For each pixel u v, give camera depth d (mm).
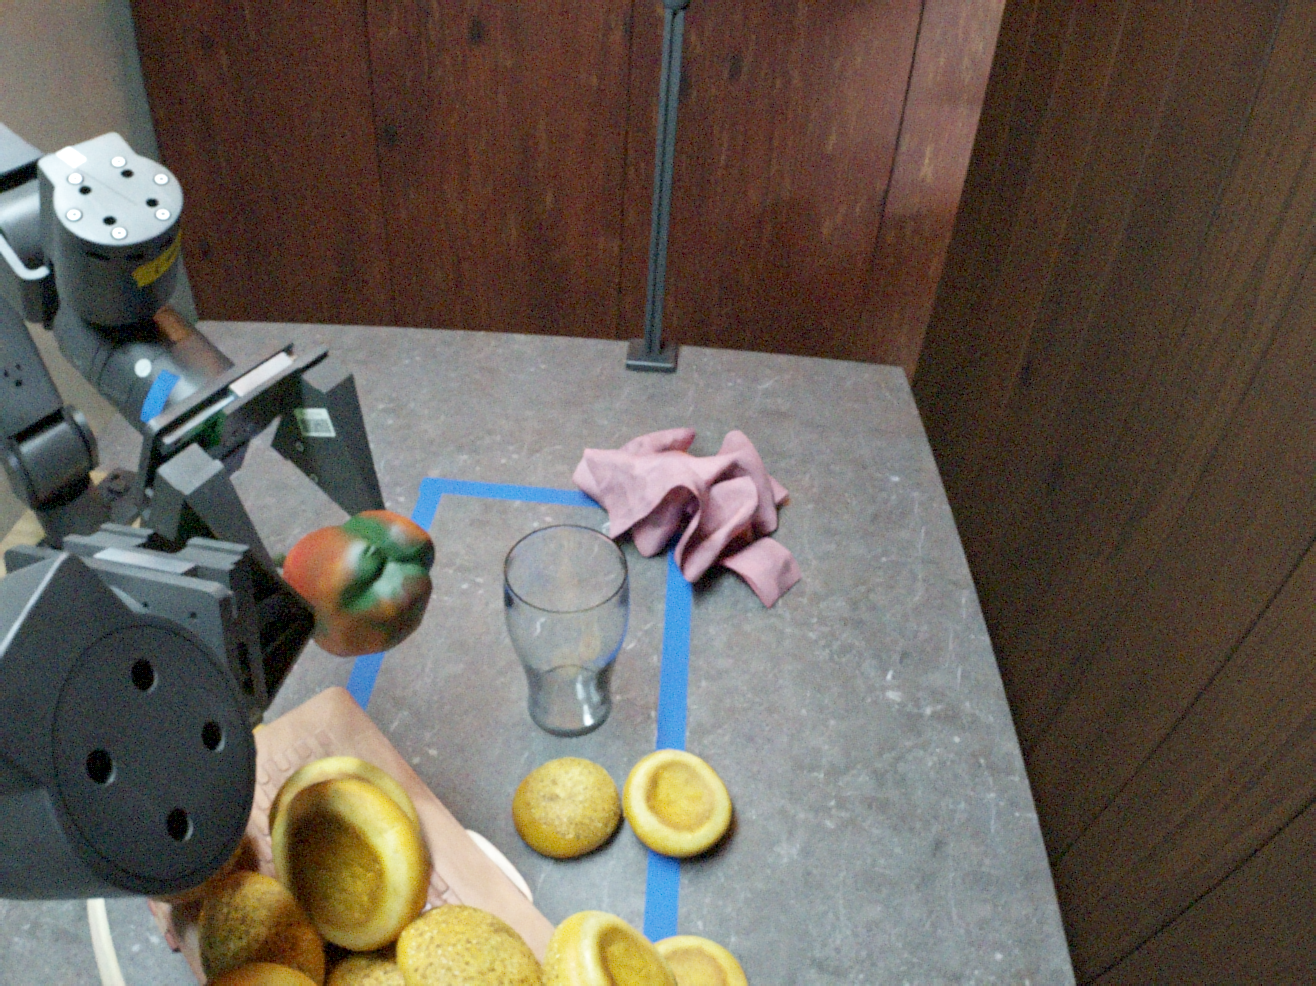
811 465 882
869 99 1686
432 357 999
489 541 761
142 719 148
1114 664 973
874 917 510
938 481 877
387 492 803
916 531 812
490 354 1011
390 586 375
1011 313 1420
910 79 1649
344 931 310
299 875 317
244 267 2034
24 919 440
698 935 497
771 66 1657
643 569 748
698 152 1798
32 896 141
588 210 1905
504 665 655
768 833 557
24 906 446
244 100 1735
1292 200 667
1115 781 927
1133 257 989
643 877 526
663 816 525
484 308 2093
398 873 312
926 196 1822
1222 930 668
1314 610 622
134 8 1574
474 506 796
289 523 759
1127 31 979
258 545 370
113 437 841
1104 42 1049
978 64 1609
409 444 864
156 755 149
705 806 535
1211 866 709
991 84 1533
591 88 1712
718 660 674
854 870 537
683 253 1966
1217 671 760
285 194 1897
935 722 637
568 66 1681
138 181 324
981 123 1595
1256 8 692
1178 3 844
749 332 2097
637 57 1662
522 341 1039
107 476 749
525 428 898
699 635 693
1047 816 1092
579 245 1966
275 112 1757
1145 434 950
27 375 563
